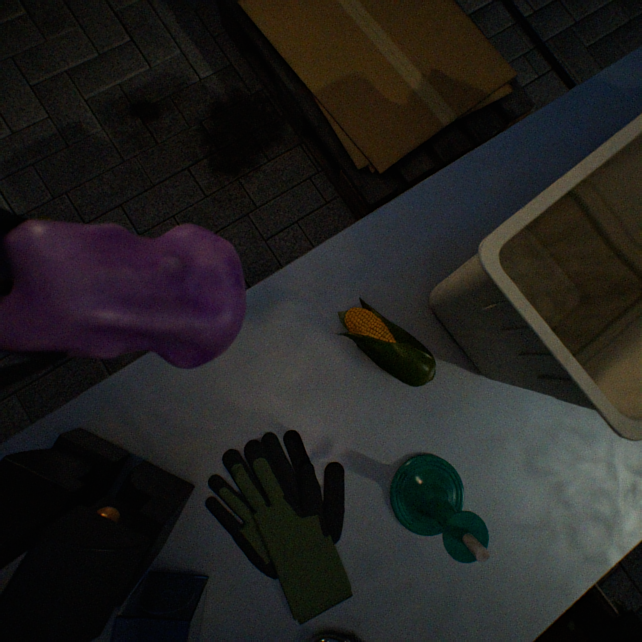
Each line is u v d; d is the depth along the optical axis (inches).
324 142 38.03
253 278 40.71
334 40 38.71
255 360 19.43
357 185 37.36
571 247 20.14
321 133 37.88
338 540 18.29
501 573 18.91
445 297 17.57
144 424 18.44
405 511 18.61
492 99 39.57
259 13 38.38
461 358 20.45
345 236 20.92
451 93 39.01
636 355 14.21
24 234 6.12
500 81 39.80
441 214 21.66
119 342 7.24
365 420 19.47
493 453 19.81
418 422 19.70
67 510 14.17
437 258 21.22
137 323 6.89
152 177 41.33
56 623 10.93
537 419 20.32
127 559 12.04
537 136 23.09
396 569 18.48
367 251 20.90
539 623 18.72
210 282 8.34
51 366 37.48
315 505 18.17
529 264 21.52
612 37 50.38
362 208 39.37
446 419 19.86
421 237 21.33
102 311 6.38
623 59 24.57
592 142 23.38
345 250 20.79
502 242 11.96
